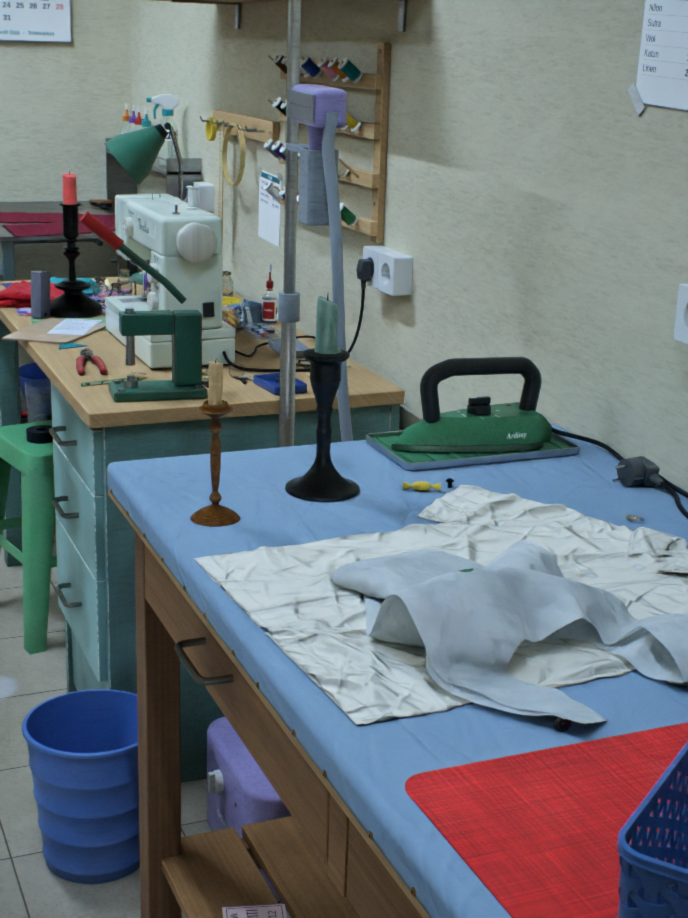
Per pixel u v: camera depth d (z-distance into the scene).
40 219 3.821
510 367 1.895
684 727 1.149
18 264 4.338
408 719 1.152
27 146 4.244
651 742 1.123
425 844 0.974
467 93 2.260
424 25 2.384
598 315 1.956
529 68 2.072
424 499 1.704
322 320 1.649
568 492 1.747
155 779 1.906
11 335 2.843
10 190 4.263
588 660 1.265
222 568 1.454
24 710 2.859
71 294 3.069
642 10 1.796
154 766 1.899
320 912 1.839
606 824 1.003
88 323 2.974
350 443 1.928
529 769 1.075
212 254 2.540
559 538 1.574
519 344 2.173
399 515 1.644
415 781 1.052
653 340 1.837
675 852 0.891
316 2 2.831
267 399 2.421
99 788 2.210
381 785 1.049
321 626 1.316
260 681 1.264
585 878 0.937
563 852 0.966
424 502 1.693
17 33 4.122
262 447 2.462
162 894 1.966
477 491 1.733
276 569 1.458
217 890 1.880
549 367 2.094
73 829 2.243
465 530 1.583
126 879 2.301
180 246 2.511
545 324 2.094
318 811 1.245
